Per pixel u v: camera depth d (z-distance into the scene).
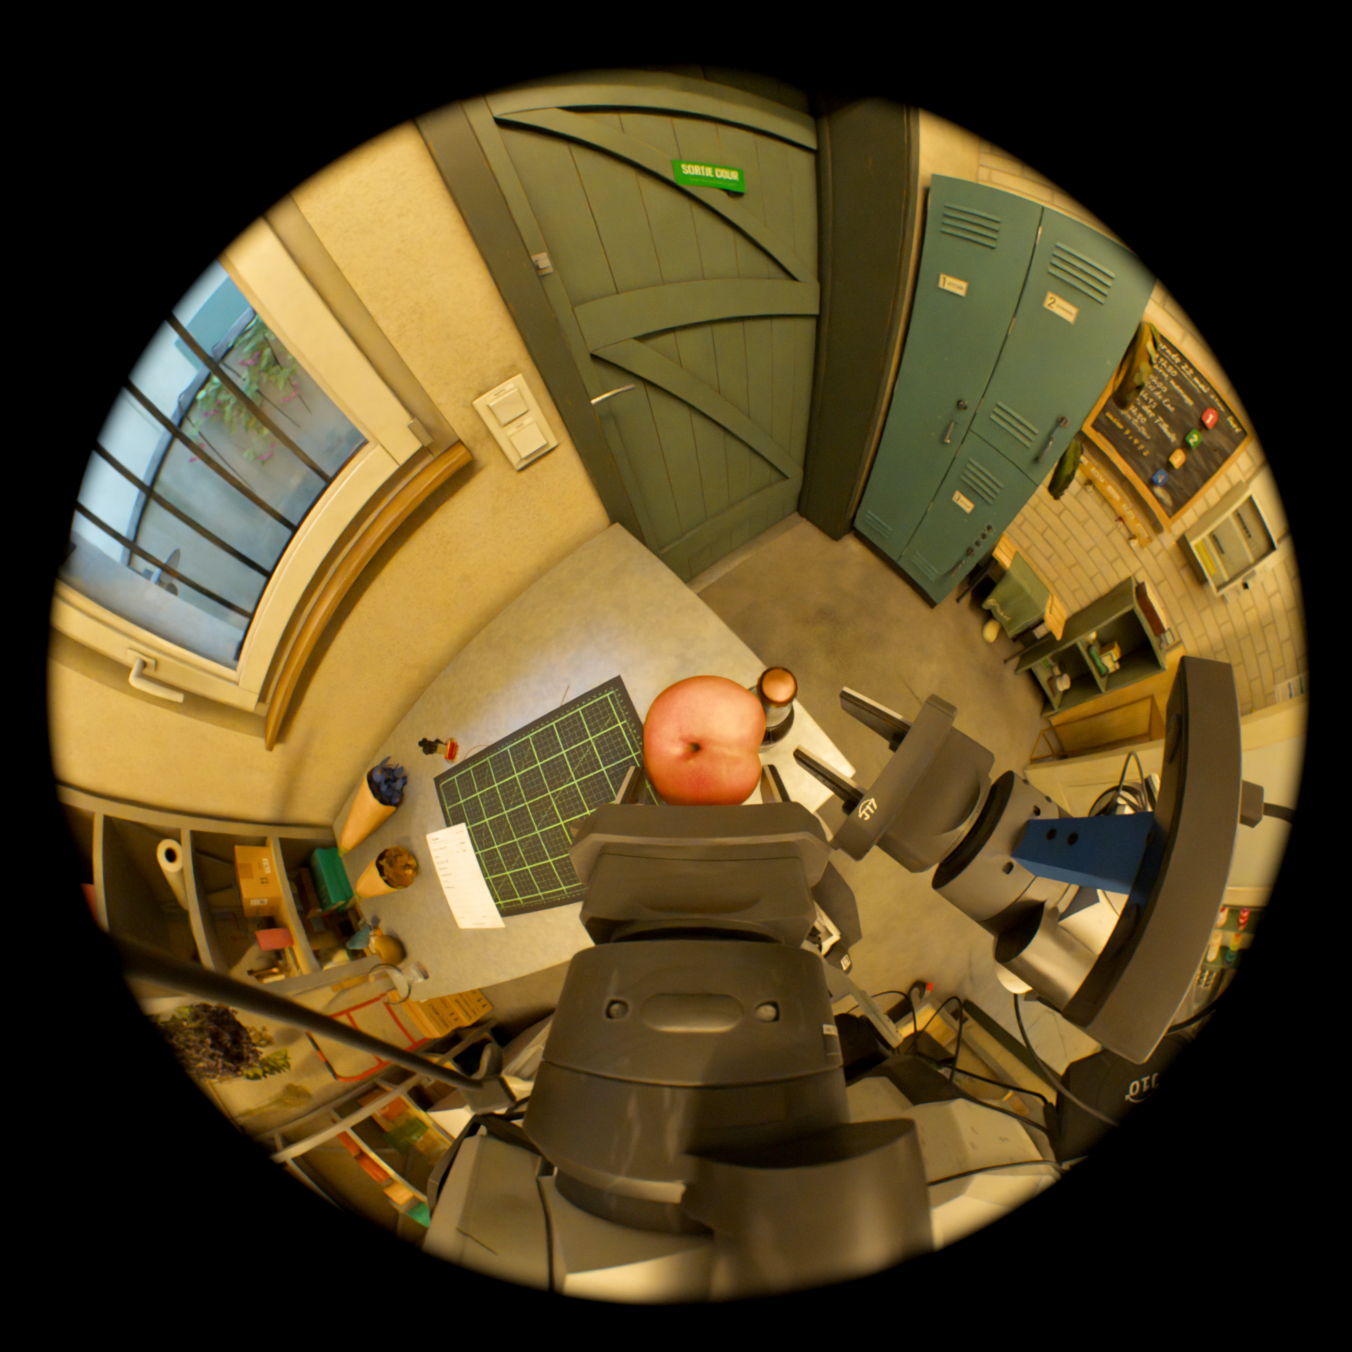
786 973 0.053
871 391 0.619
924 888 0.920
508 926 0.398
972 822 0.106
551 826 0.442
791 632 1.365
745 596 1.448
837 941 0.717
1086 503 0.345
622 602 0.536
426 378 0.169
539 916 0.401
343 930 0.481
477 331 0.155
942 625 1.248
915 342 0.358
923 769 0.142
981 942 0.698
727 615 1.433
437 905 0.421
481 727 0.514
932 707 0.156
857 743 1.185
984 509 0.640
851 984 0.293
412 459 0.279
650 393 0.597
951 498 0.747
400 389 0.174
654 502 0.970
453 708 0.537
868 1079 0.093
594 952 0.065
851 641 1.310
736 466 1.024
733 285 0.325
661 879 0.104
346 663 0.374
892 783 0.148
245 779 0.209
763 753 0.433
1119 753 0.321
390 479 0.274
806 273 0.290
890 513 1.091
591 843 0.124
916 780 0.141
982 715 1.084
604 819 0.134
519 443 0.341
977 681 1.134
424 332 0.111
